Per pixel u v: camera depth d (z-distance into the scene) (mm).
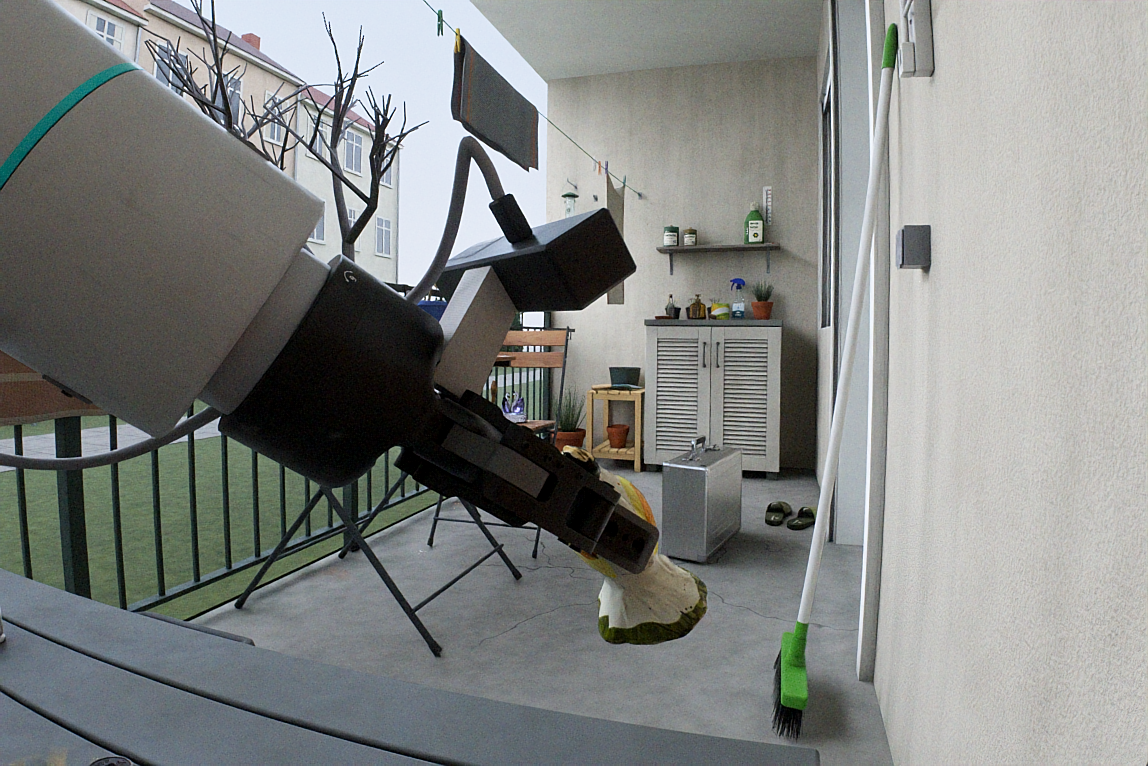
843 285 2408
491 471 197
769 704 1327
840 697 1344
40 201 145
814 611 1807
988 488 706
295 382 192
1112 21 409
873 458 1403
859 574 2094
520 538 2468
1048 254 550
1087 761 411
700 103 4010
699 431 3602
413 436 211
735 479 2494
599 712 1302
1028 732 530
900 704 1096
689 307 3927
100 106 156
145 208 159
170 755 338
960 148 830
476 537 2472
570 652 1566
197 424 247
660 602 291
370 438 206
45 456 3636
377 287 220
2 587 540
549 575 2086
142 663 441
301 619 1696
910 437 1148
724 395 3566
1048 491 539
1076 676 452
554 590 1961
